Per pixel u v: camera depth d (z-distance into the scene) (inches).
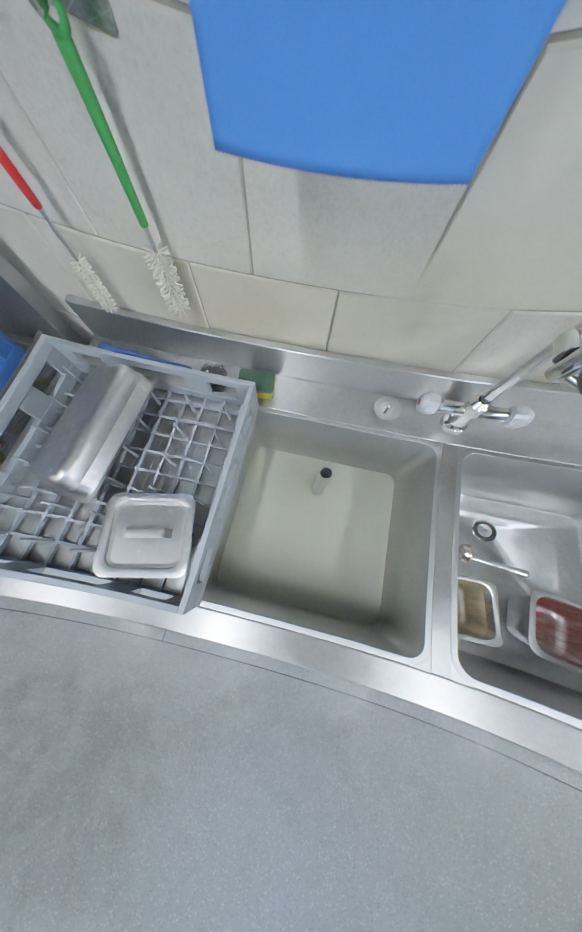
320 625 23.59
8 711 50.00
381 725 48.47
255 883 44.28
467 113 7.58
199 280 21.64
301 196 15.74
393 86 7.42
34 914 44.55
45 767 47.94
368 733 48.18
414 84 7.37
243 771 47.00
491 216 15.17
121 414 21.97
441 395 25.71
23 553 22.69
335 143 8.22
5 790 47.55
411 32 6.96
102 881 44.81
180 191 17.04
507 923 44.00
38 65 15.28
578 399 23.50
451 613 21.68
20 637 52.85
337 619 28.67
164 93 14.36
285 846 45.02
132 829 45.81
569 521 34.67
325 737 48.02
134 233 19.90
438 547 23.08
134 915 44.02
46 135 17.19
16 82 16.03
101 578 21.50
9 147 18.35
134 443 26.00
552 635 31.24
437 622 21.50
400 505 31.12
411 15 6.85
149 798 46.52
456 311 19.50
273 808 45.94
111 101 15.17
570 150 13.47
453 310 19.47
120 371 21.92
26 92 16.16
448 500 24.22
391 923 43.62
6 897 45.05
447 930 43.65
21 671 51.42
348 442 29.09
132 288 24.08
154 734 48.43
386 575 30.69
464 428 25.57
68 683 50.68
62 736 48.81
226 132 8.62
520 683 24.40
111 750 48.09
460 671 20.64
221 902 43.98
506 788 46.94
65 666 51.38
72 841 45.84
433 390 25.31
